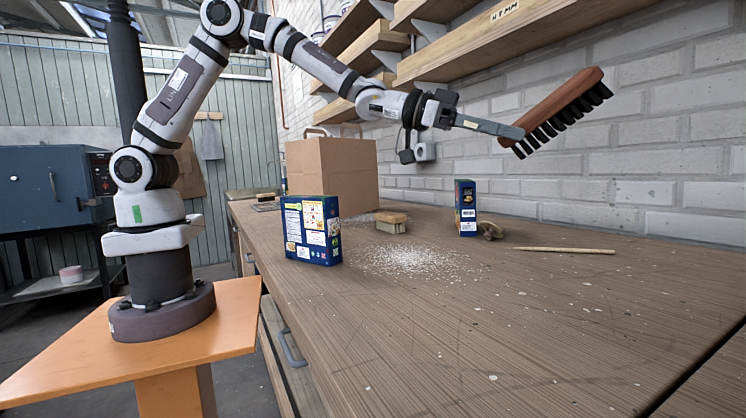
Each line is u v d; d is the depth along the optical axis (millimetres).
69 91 2840
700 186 549
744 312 325
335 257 564
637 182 630
